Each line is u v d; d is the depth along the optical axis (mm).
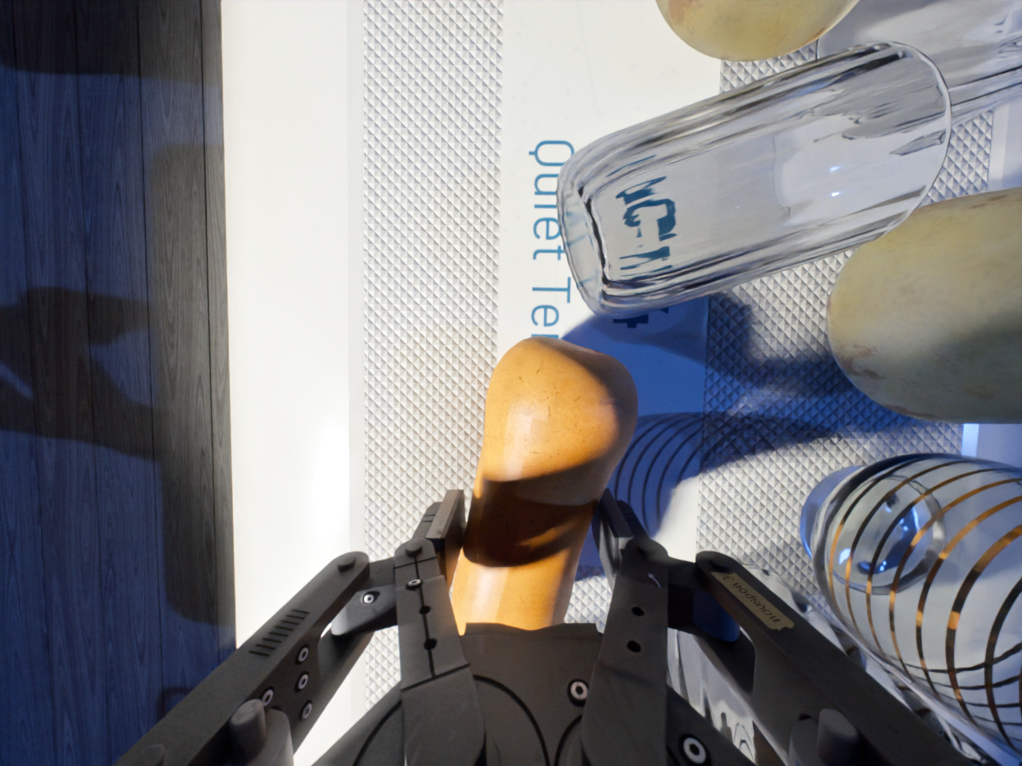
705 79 154
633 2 153
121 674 847
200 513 820
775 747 72
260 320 174
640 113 156
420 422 166
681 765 53
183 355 800
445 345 164
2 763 867
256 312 179
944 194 156
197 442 810
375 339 164
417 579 92
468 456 167
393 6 156
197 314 794
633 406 116
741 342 161
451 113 158
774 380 162
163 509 821
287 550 178
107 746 858
